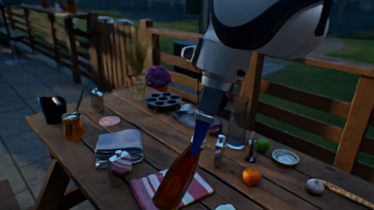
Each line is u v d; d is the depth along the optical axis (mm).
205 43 415
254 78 1591
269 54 339
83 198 1356
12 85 3830
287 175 903
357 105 1296
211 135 1148
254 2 258
